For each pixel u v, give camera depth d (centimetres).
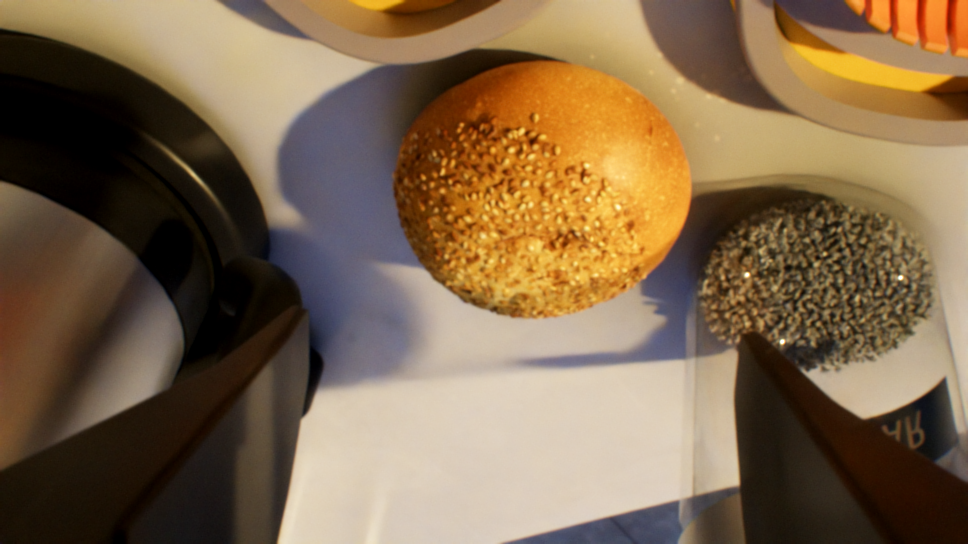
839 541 12.3
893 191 27.6
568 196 24.9
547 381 34.9
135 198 27.4
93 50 28.4
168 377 28.2
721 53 25.6
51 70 27.1
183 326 28.7
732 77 26.0
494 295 27.3
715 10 24.8
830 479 12.6
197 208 28.6
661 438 36.0
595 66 26.3
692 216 29.1
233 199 29.1
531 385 35.2
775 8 24.1
